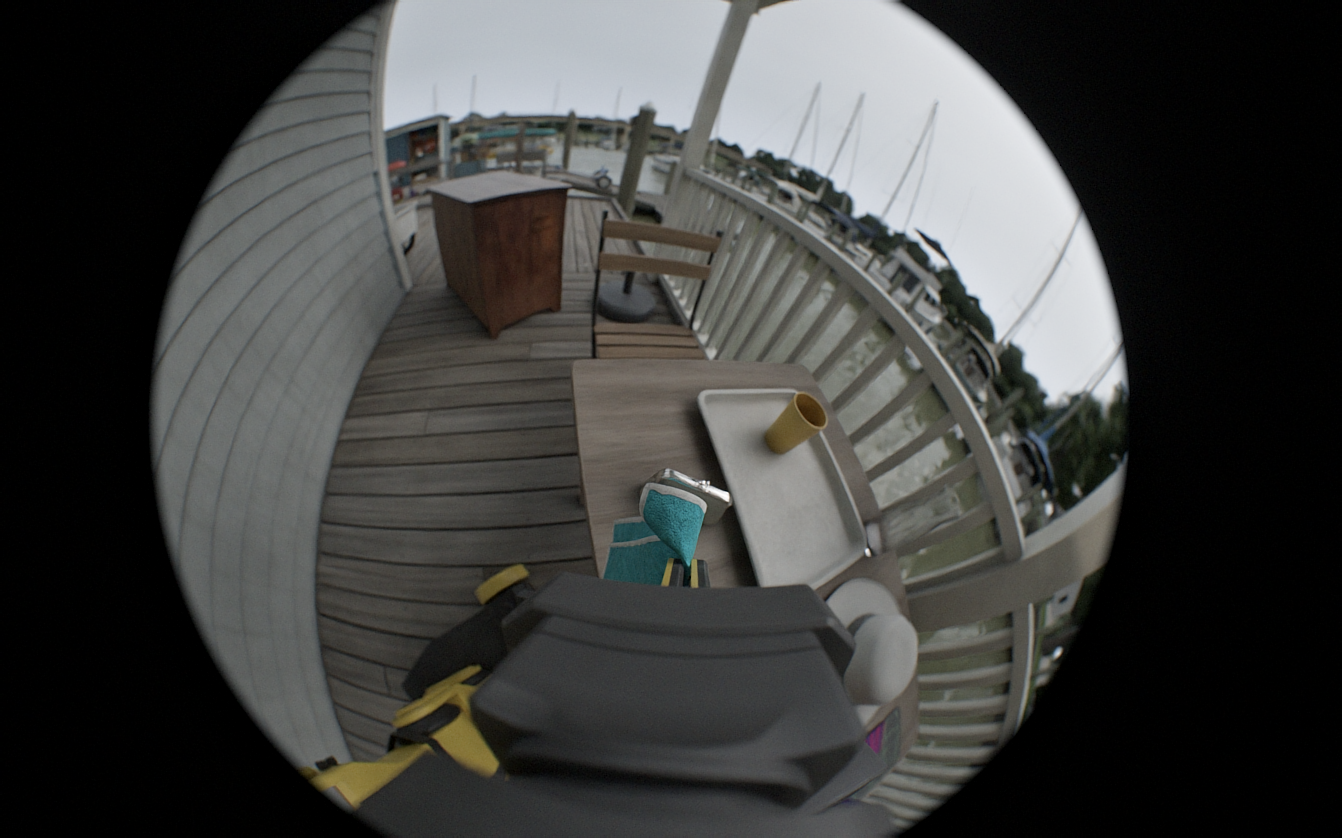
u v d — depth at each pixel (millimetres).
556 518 994
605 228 699
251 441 289
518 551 888
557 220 1173
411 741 97
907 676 155
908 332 449
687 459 424
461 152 2365
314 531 581
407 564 748
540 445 1151
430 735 122
